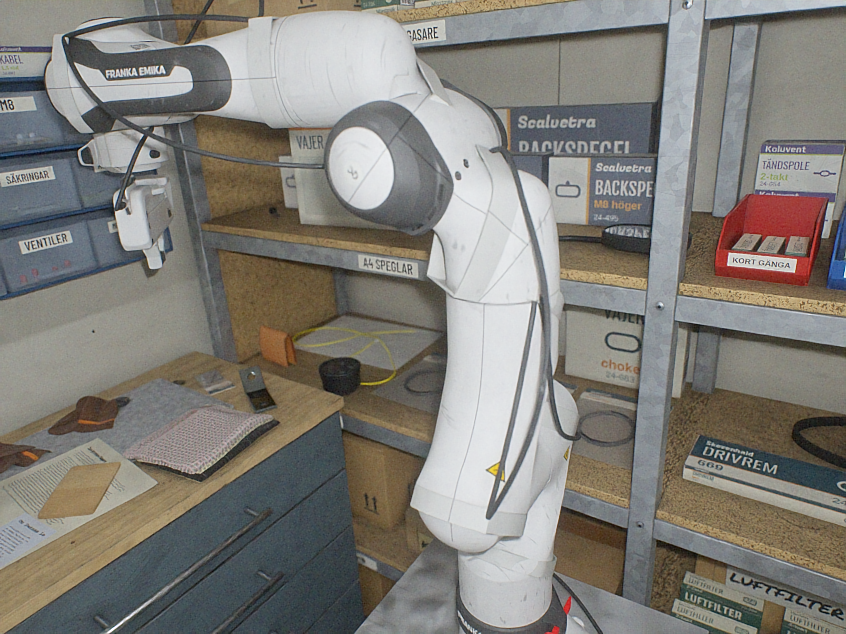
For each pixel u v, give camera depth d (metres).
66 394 1.224
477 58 1.332
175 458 0.957
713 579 1.165
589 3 0.737
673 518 0.909
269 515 1.077
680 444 1.073
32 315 1.147
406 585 0.931
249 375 1.296
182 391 1.235
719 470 0.954
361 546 1.392
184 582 0.946
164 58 0.603
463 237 0.542
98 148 0.805
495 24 0.811
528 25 0.787
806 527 0.867
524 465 0.577
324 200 1.215
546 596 0.693
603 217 1.090
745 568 0.866
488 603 0.679
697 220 1.093
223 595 1.018
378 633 0.853
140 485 0.951
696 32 0.683
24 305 1.133
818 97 1.015
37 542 0.841
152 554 0.889
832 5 0.610
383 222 0.534
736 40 1.008
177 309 1.401
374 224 1.176
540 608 0.690
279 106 0.609
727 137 1.062
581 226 1.102
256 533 1.058
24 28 1.061
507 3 0.796
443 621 0.866
